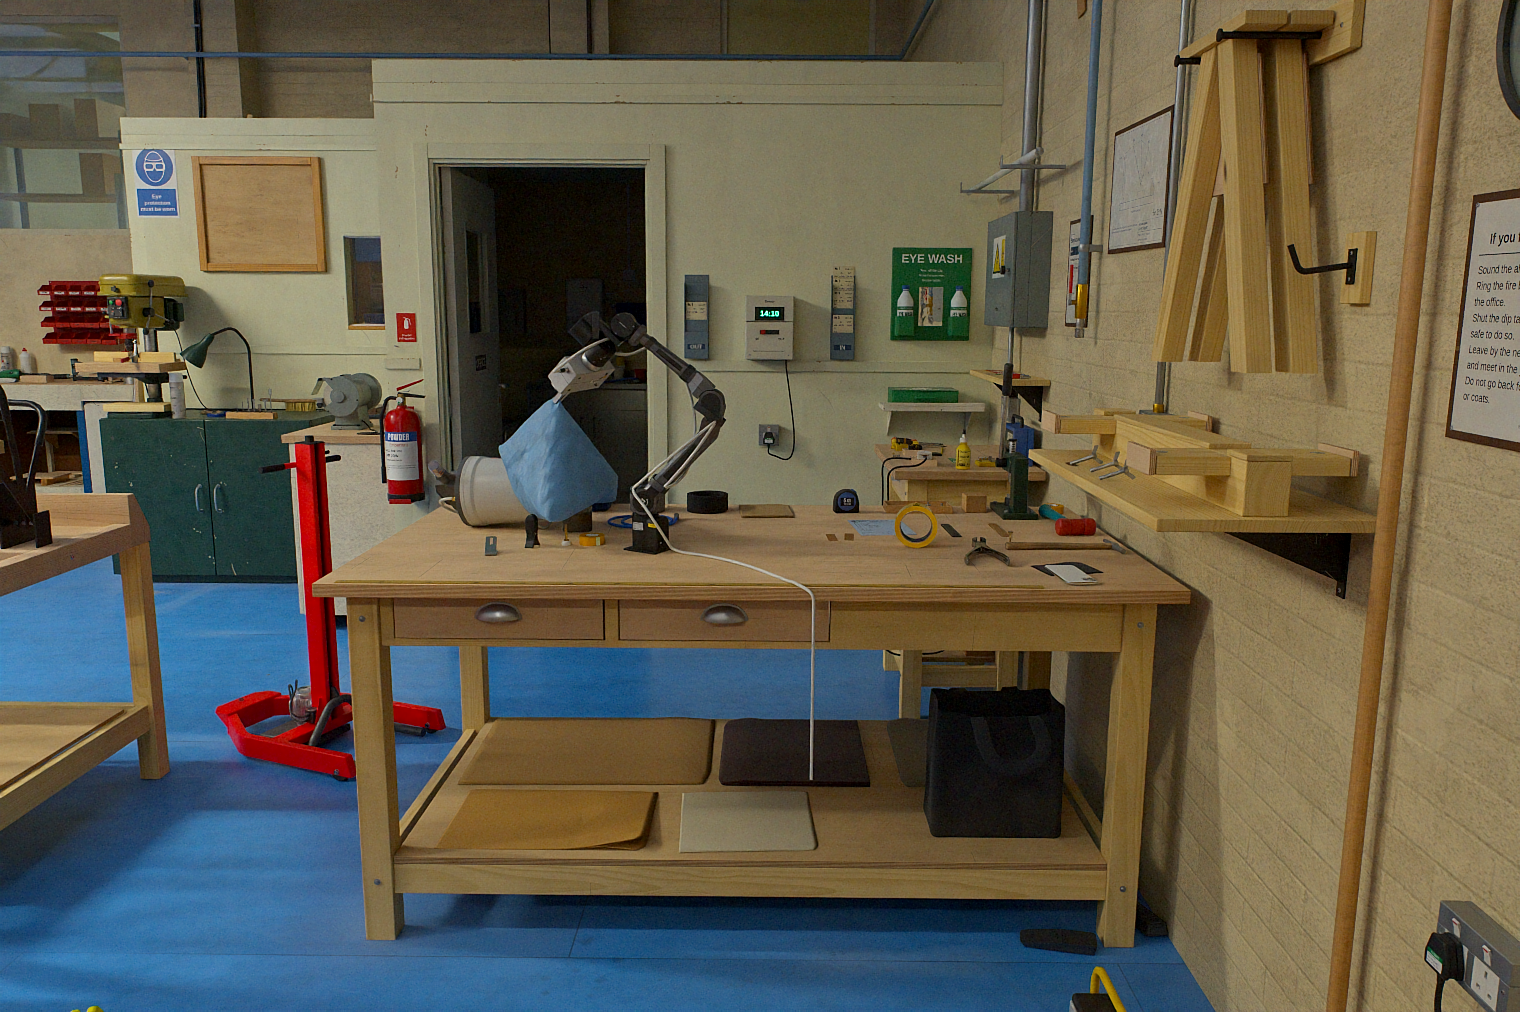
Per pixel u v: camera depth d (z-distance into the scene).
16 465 2.863
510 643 2.424
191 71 7.646
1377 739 1.695
